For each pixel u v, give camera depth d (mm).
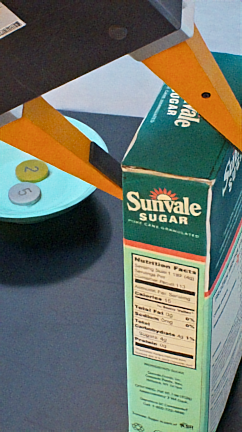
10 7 397
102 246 697
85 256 692
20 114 466
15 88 431
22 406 610
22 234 708
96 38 407
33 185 720
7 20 402
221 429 594
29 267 686
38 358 634
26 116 470
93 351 636
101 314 656
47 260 690
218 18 756
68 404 610
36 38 409
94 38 407
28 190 717
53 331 648
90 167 496
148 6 393
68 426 599
